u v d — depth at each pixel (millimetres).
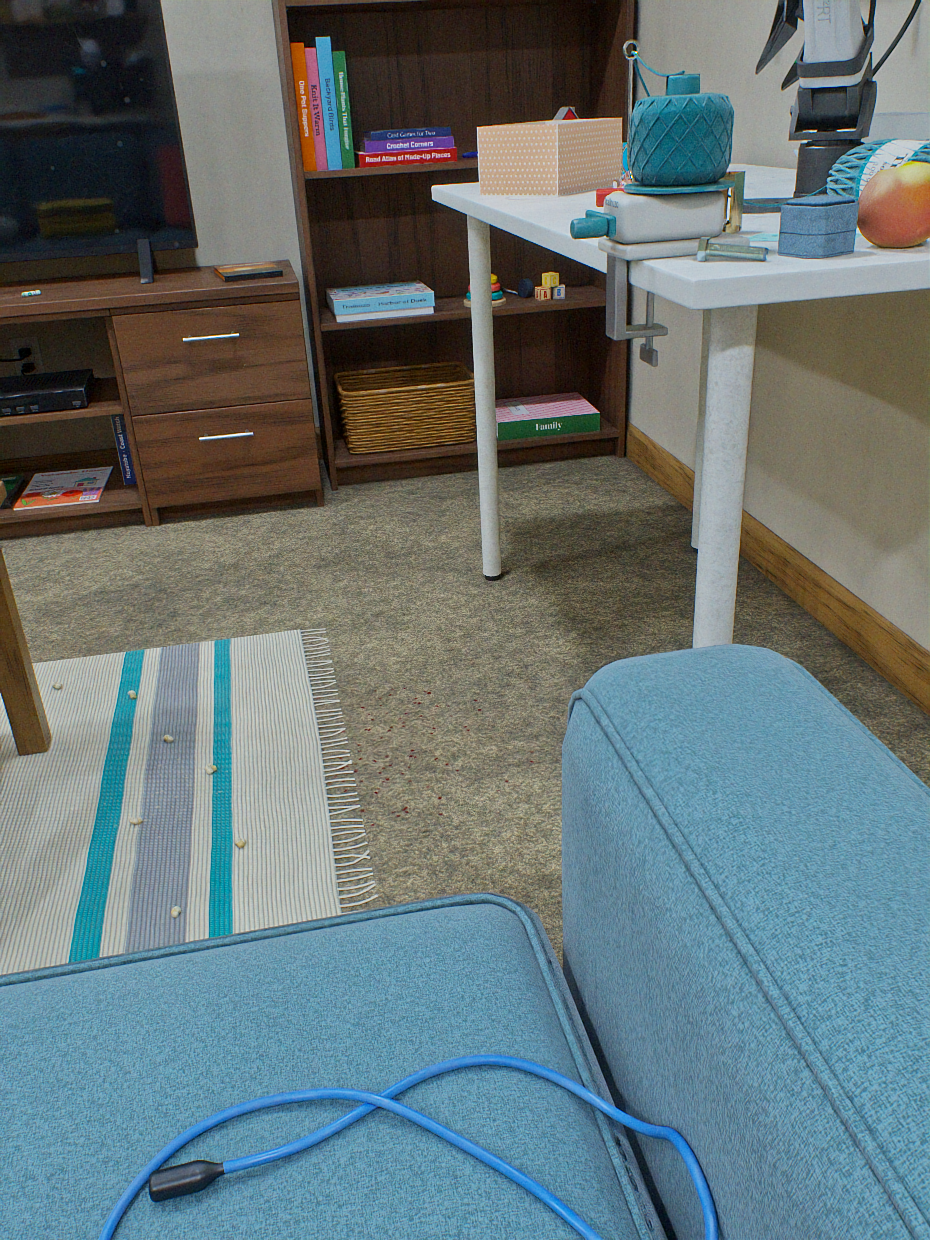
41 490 2621
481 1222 483
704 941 444
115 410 2430
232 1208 503
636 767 534
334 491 2713
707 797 492
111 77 2314
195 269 2606
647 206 924
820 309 1796
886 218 893
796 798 483
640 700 573
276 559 2323
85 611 2130
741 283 837
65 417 2415
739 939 424
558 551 2281
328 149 2397
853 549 1795
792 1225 364
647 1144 543
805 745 521
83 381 2477
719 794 491
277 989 628
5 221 2395
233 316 2360
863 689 1703
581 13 2596
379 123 2614
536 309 2633
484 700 1734
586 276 2882
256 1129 541
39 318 2282
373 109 2598
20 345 2687
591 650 1870
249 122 2575
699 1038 440
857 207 887
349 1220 491
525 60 2617
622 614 1991
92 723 1724
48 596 2207
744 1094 399
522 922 693
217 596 2162
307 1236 486
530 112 2672
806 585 1951
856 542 1783
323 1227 489
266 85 2547
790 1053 383
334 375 2816
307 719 1700
